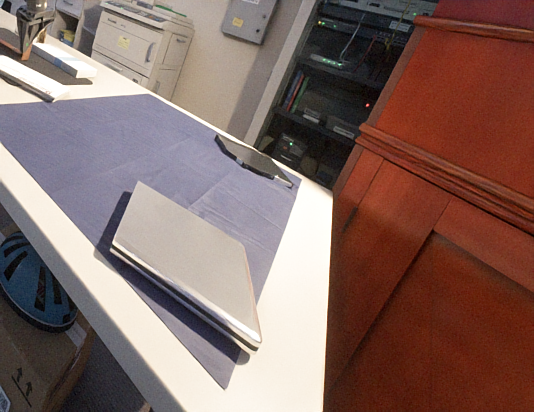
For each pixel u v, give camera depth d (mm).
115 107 773
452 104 575
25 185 382
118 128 651
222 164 654
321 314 343
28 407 713
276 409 235
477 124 542
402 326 596
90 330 831
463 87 565
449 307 544
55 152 476
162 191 473
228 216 469
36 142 485
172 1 2913
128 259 309
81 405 885
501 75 526
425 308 571
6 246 879
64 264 299
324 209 613
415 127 618
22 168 413
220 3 2609
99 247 327
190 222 383
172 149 641
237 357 263
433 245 575
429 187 587
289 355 282
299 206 587
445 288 552
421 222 589
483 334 505
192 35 2690
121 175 478
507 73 520
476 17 570
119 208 399
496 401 483
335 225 723
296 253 438
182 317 281
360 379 641
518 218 484
